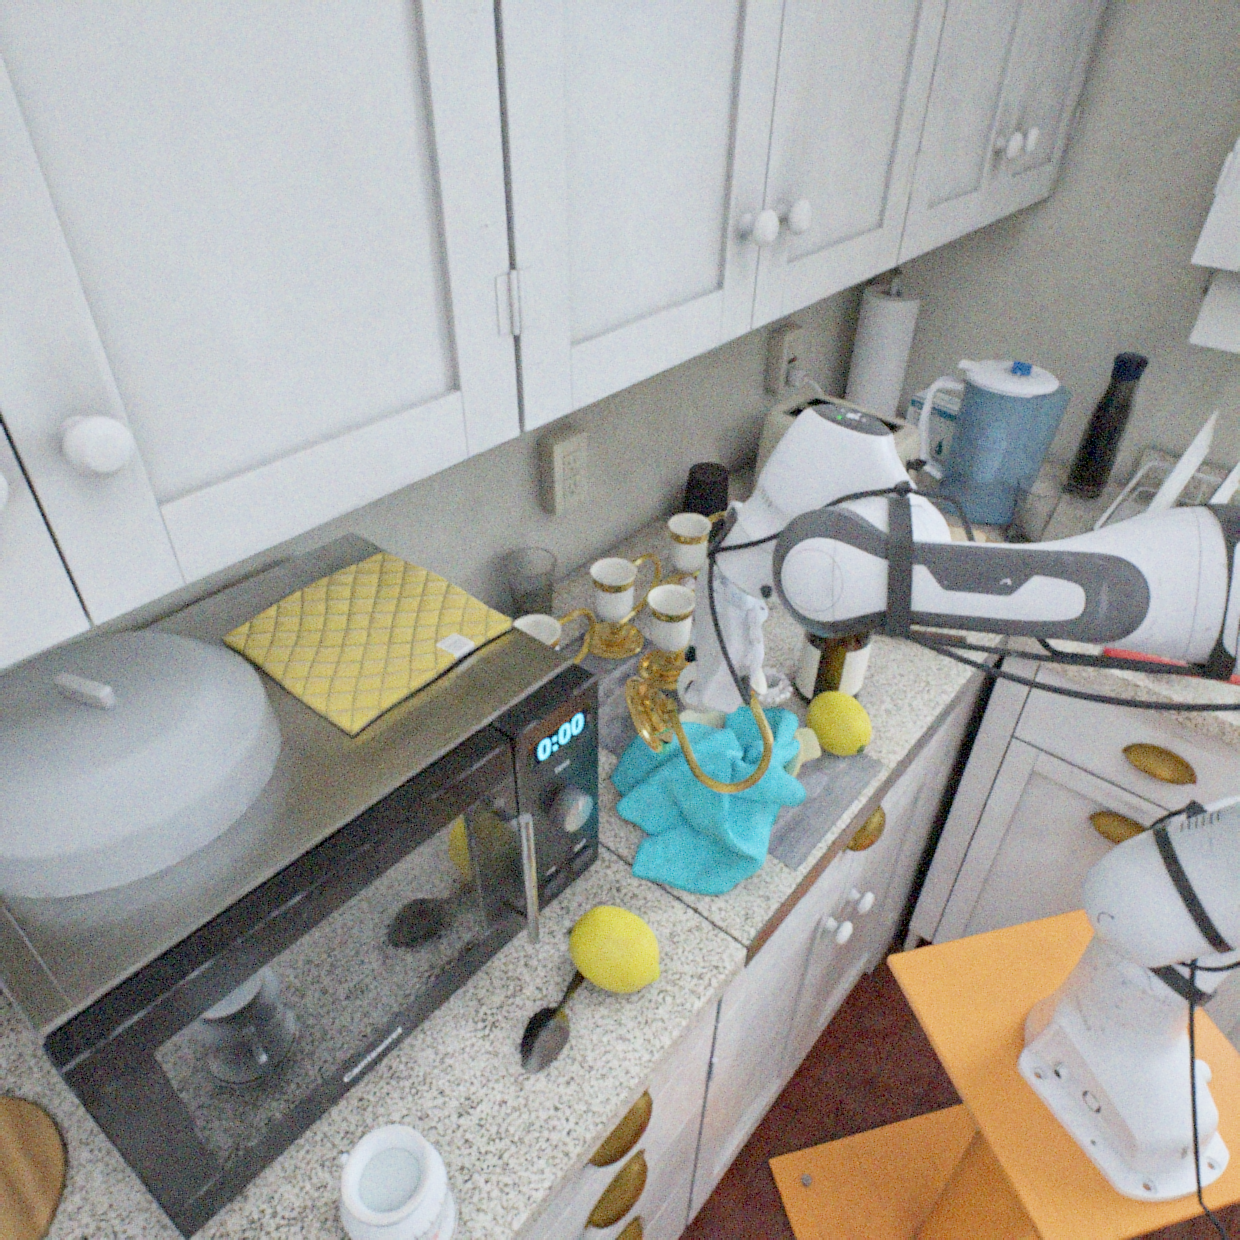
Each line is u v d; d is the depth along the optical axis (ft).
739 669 2.556
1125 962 2.897
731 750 3.279
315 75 1.737
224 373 1.839
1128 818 4.587
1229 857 2.412
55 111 1.444
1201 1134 2.968
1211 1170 3.036
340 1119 2.566
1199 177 4.766
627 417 4.683
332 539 3.516
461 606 2.922
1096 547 1.908
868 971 6.190
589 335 2.651
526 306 2.367
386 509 3.667
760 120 2.822
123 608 1.849
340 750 2.438
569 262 2.465
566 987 2.901
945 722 4.117
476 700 2.606
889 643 4.371
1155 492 5.570
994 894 5.476
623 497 4.954
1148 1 4.577
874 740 3.830
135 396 1.721
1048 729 4.663
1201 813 2.704
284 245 1.827
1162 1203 2.976
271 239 1.801
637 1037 2.770
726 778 3.178
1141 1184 2.999
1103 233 5.175
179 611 3.127
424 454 2.313
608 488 4.810
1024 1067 3.303
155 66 1.525
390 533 3.737
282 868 2.134
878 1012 5.977
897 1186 5.096
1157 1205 2.971
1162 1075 2.991
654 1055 2.726
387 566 3.105
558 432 4.267
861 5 3.035
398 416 2.198
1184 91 4.646
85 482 1.689
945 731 4.604
